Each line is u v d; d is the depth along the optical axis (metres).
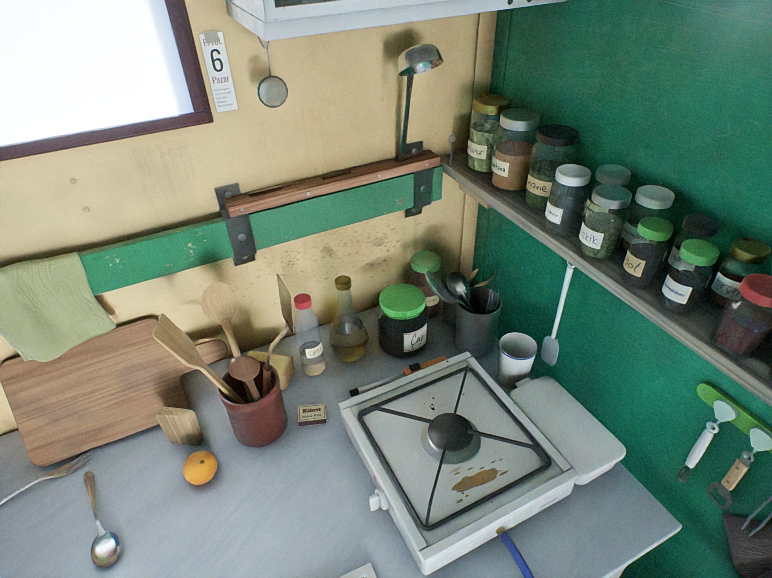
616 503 0.820
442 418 0.854
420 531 0.728
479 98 0.947
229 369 0.769
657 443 0.914
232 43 0.775
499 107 0.915
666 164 0.733
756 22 0.578
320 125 0.914
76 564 0.766
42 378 0.888
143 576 0.750
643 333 0.867
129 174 0.810
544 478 0.788
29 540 0.796
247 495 0.847
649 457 0.943
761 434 0.707
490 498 0.760
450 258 1.264
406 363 1.074
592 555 0.758
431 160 1.013
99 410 0.918
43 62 0.668
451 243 1.236
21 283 0.782
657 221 0.665
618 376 0.953
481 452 0.827
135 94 0.736
